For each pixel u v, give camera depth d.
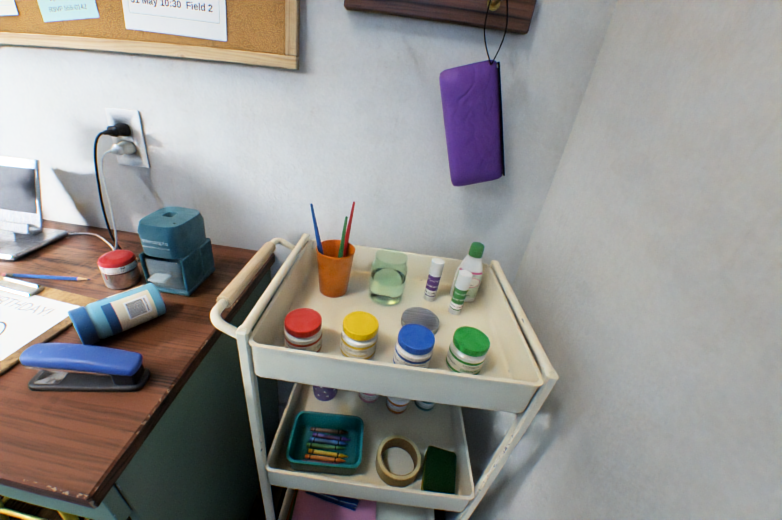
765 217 0.254
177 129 0.652
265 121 0.632
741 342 0.260
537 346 0.452
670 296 0.340
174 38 0.560
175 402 0.455
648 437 0.337
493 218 0.693
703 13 0.332
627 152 0.437
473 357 0.469
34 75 0.616
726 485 0.250
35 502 0.364
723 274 0.285
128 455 0.350
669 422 0.316
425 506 0.599
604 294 0.447
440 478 0.626
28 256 0.634
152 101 0.628
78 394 0.391
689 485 0.281
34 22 0.558
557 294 0.568
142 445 0.391
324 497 0.852
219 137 0.654
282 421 0.661
